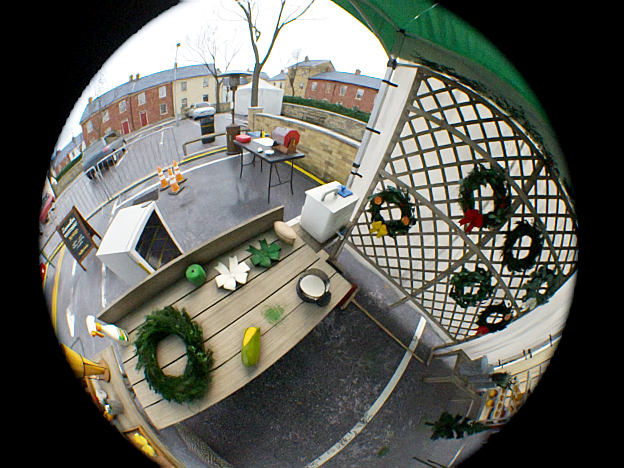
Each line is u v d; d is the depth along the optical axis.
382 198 0.968
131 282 0.708
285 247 0.738
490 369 0.431
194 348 0.332
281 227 0.726
